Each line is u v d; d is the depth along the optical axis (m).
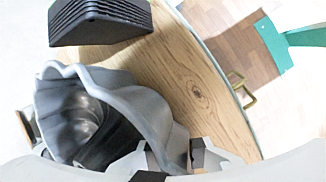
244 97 0.858
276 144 0.854
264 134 0.874
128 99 0.081
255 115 0.863
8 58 0.210
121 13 0.083
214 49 0.834
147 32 0.134
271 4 0.585
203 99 0.147
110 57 0.172
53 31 0.073
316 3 0.392
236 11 0.699
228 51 0.806
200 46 0.145
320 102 0.608
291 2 0.502
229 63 0.828
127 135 0.165
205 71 0.137
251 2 0.638
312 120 0.672
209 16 0.772
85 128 0.227
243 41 0.750
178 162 0.081
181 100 0.157
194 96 0.150
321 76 0.560
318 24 0.288
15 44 0.241
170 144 0.095
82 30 0.075
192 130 0.164
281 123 0.798
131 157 0.070
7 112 0.178
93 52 0.180
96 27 0.079
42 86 0.114
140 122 0.064
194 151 0.077
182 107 0.159
